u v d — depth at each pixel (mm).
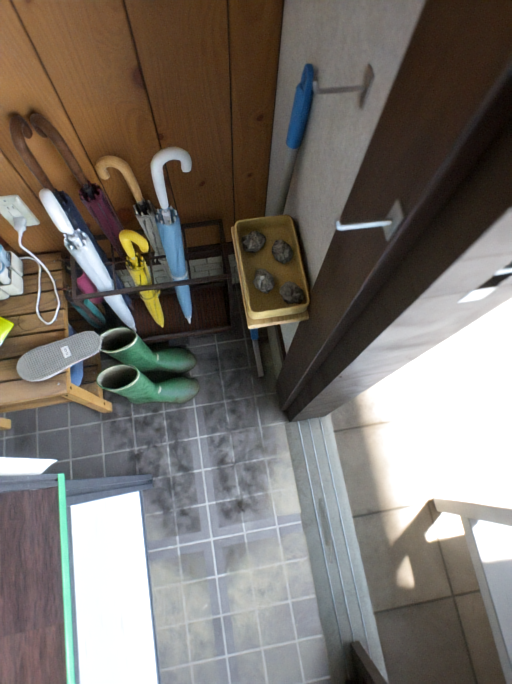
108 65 734
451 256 343
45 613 635
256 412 1539
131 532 1193
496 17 223
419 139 317
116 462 1471
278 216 818
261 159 1026
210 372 1577
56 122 826
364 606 1363
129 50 715
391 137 361
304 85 583
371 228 435
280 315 790
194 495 1447
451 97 271
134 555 1176
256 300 802
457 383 1599
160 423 1516
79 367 1372
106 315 1630
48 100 778
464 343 1648
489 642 1348
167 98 817
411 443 1525
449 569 1408
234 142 958
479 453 1524
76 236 897
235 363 1591
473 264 351
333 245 575
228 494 1452
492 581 1187
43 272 1215
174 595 1356
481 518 1170
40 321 1165
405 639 1343
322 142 598
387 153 373
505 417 1567
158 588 1360
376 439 1526
